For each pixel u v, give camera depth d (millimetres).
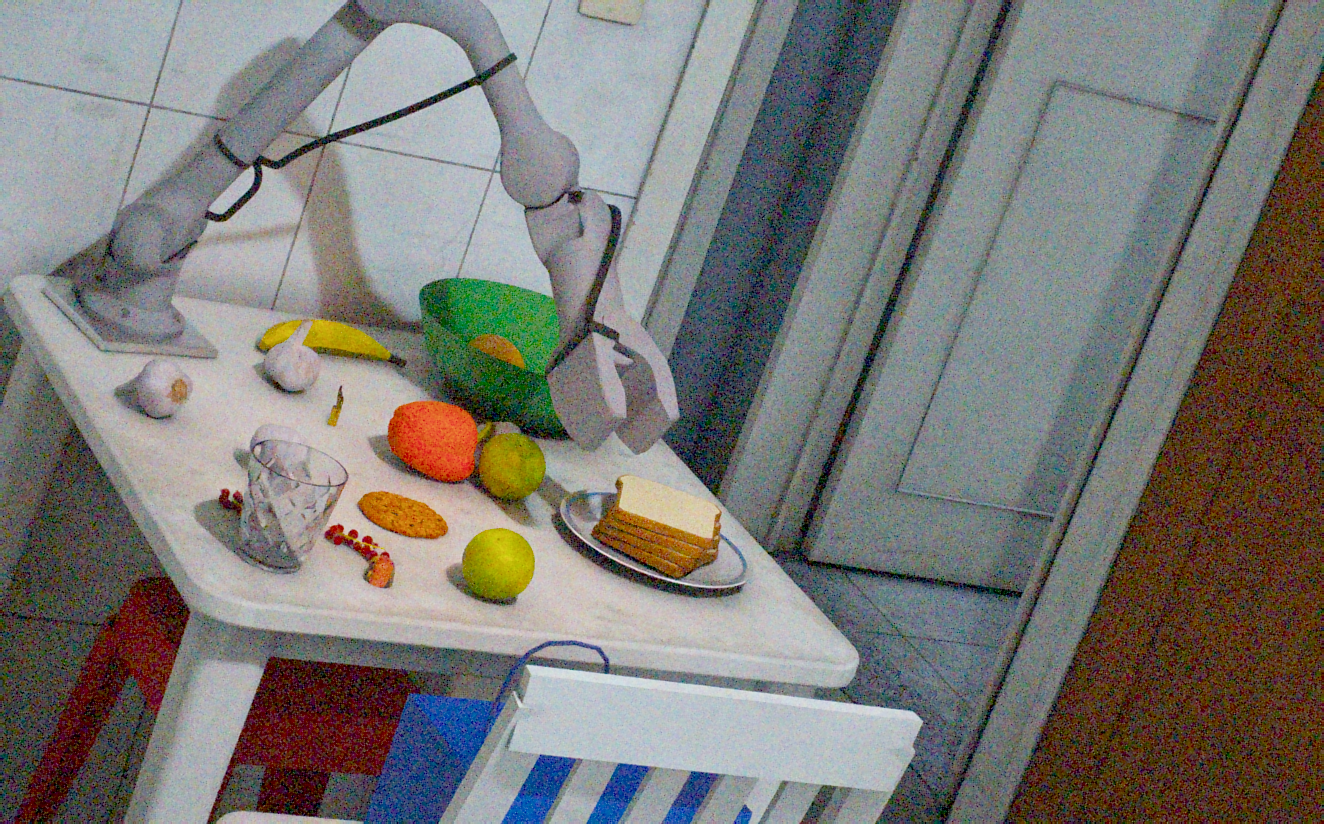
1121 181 5303
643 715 2610
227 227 3505
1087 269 5353
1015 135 5188
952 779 4703
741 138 5210
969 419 5396
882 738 2724
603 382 3064
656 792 2664
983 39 5143
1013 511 5514
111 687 3513
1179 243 4427
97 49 3356
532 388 3369
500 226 3640
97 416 3109
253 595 2860
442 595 2994
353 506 3115
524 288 3592
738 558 3281
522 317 3589
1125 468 4288
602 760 2617
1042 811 4276
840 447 5364
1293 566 3928
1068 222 5299
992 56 5144
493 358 3356
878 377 5295
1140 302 5423
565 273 3167
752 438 5302
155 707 3306
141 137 3419
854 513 5392
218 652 2892
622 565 3204
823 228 5192
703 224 5252
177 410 3153
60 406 3378
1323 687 3855
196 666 2900
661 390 3102
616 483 3268
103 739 3725
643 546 3201
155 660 3332
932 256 5229
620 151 3660
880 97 5113
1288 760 3890
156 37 3377
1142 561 4169
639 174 3683
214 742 2929
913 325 5273
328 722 3298
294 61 3226
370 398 3391
